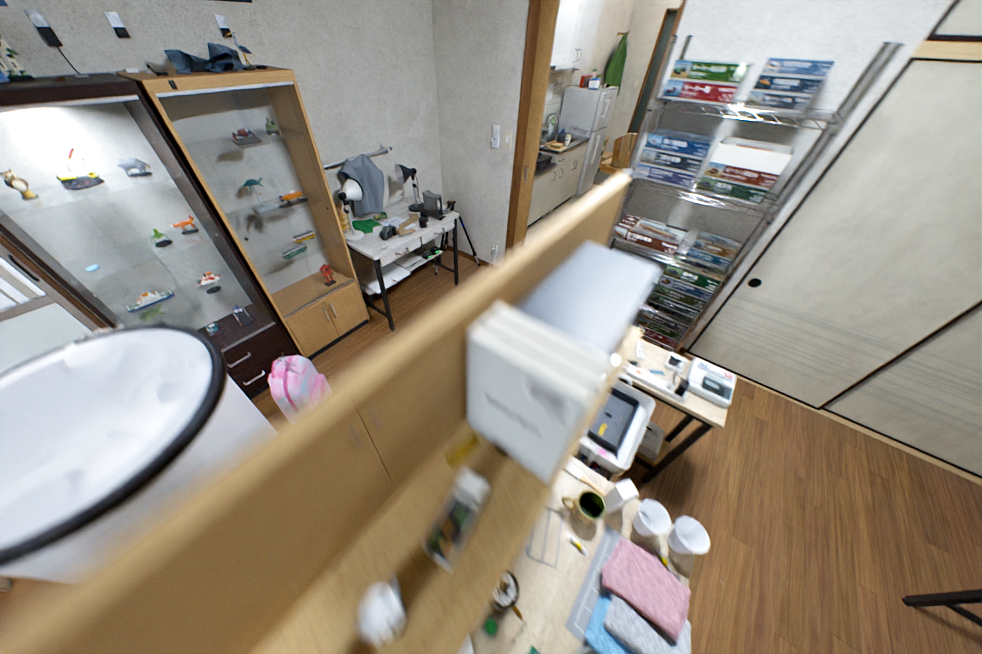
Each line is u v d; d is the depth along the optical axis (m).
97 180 1.273
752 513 1.663
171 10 1.325
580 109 3.989
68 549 0.605
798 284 1.814
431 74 2.428
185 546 0.193
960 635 1.340
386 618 0.278
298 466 0.242
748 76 1.483
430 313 0.332
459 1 2.067
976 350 1.552
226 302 1.986
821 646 1.307
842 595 1.427
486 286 0.367
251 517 0.227
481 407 0.436
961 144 1.255
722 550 1.542
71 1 1.141
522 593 0.852
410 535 0.394
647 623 0.770
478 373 0.388
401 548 0.384
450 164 2.855
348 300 2.353
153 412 0.741
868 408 1.962
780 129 1.513
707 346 2.346
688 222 1.961
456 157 2.771
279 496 0.240
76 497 0.585
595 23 3.348
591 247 0.577
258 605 0.284
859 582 1.462
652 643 0.742
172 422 0.697
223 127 1.604
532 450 0.413
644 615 0.771
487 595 0.354
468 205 2.993
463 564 0.374
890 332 1.687
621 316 0.441
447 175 2.948
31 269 1.334
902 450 1.931
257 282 1.821
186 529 0.188
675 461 1.855
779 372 2.138
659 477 1.787
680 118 1.714
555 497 1.027
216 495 0.201
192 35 1.400
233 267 1.825
